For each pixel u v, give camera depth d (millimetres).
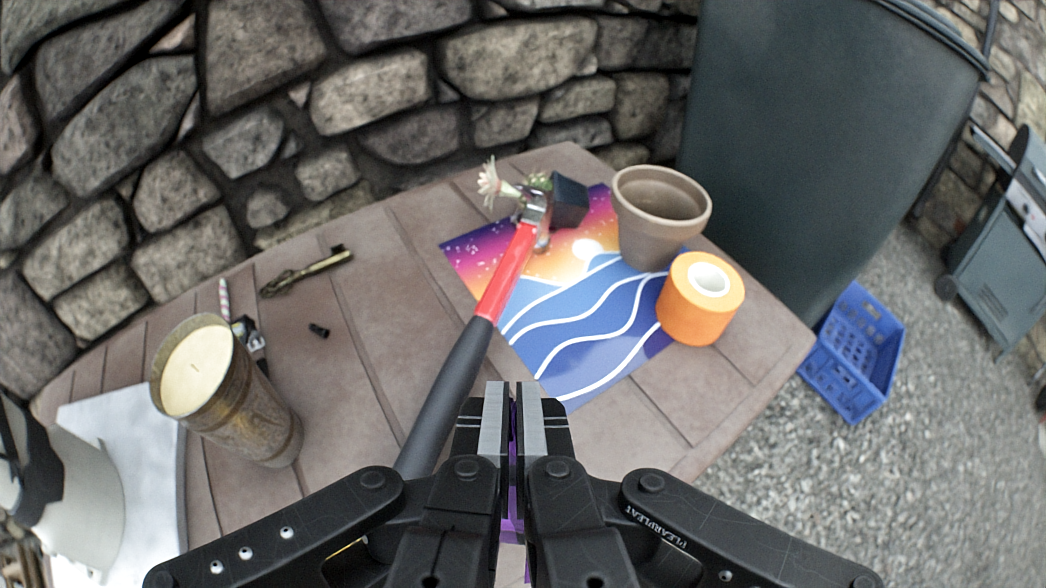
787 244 577
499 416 93
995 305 862
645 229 377
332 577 57
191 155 410
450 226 501
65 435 160
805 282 573
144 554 169
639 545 64
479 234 490
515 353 377
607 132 878
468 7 495
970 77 178
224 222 497
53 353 320
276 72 400
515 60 595
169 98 316
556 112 747
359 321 395
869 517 636
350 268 447
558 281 440
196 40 315
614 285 438
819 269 536
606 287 436
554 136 799
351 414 324
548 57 627
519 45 579
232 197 507
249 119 427
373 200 667
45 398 242
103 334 443
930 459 697
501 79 611
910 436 771
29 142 153
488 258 462
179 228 448
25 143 145
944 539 490
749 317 412
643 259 427
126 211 368
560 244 481
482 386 351
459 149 718
